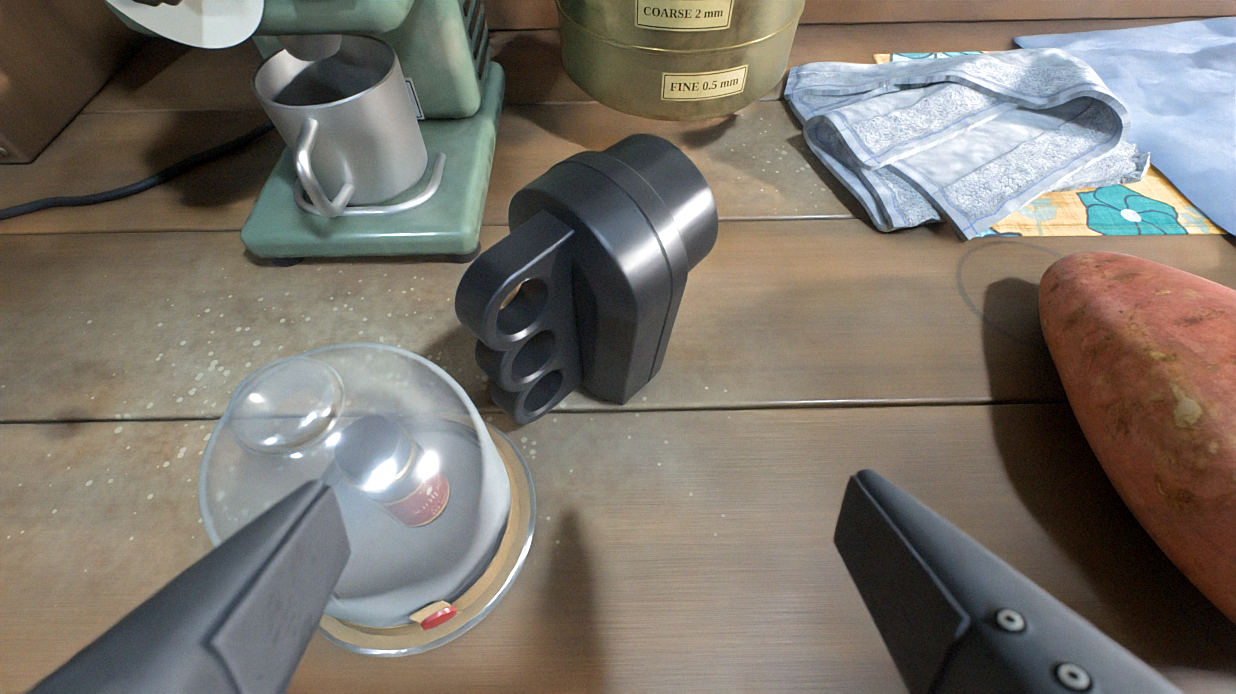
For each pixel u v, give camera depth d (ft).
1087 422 0.722
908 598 0.259
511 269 0.529
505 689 0.626
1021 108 1.153
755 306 0.943
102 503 0.757
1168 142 1.167
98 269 1.010
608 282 0.573
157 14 0.663
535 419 0.756
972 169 1.040
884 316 0.928
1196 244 1.016
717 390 0.848
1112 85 1.283
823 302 0.947
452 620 0.646
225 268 1.008
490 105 1.141
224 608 0.225
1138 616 0.662
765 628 0.659
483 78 1.104
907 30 1.488
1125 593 0.677
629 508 0.745
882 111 1.111
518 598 0.681
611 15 0.909
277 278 0.993
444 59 0.974
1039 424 0.810
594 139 1.223
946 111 1.116
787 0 0.917
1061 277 0.822
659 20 0.882
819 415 0.822
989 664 0.213
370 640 0.636
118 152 1.215
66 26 1.268
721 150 1.195
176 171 1.157
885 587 0.279
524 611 0.673
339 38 0.810
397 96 0.864
